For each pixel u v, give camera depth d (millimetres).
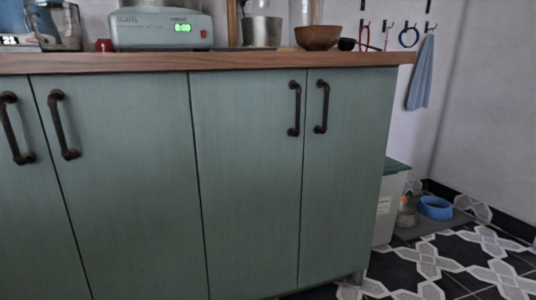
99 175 641
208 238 791
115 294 754
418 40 1421
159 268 771
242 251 845
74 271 696
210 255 812
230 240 817
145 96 617
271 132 746
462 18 1519
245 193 781
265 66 632
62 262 679
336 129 810
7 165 576
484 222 1522
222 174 740
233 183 759
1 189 587
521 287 1096
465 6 1500
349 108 800
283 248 894
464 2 1489
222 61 598
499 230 1451
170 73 619
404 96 1566
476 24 1458
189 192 726
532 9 1232
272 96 713
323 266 981
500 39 1362
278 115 736
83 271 704
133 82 601
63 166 610
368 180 916
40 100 558
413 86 1520
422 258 1258
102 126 609
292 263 928
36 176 600
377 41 1398
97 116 600
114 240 703
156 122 643
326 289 1096
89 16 993
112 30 709
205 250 803
